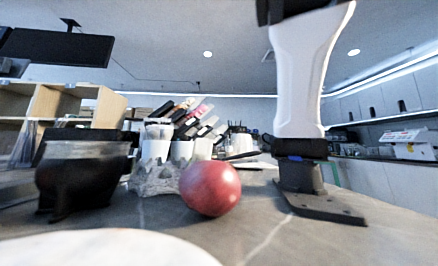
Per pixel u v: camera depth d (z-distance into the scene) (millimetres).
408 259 139
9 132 1187
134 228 161
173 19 1871
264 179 394
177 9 1750
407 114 2107
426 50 2234
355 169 2148
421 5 1773
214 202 163
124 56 2632
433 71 1906
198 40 2176
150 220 176
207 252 128
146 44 2307
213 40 2168
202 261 107
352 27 2002
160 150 559
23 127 960
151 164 266
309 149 259
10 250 123
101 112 1015
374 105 2429
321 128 236
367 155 2390
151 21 1915
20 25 2153
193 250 119
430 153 1701
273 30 177
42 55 1818
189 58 2588
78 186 187
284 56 188
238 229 161
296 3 164
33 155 713
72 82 3840
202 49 2355
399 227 193
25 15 1991
